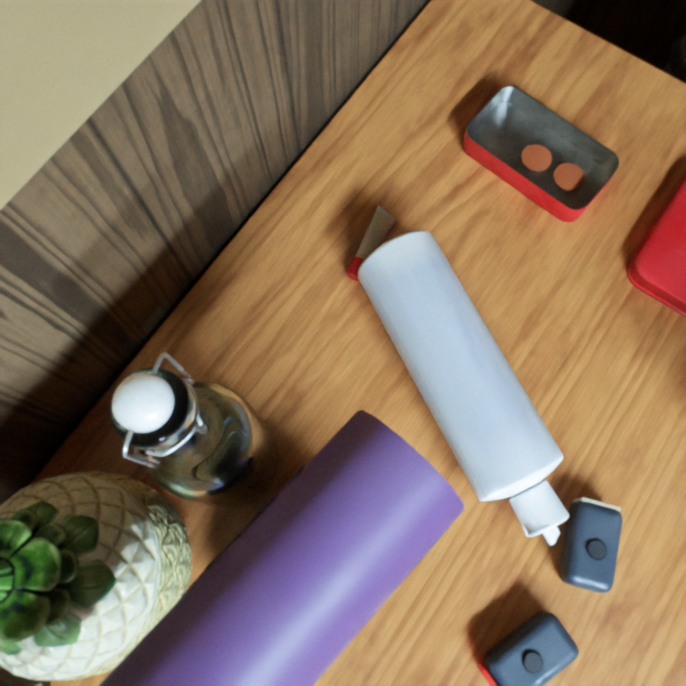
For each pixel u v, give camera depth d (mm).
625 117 538
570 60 554
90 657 330
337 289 495
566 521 439
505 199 516
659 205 514
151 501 380
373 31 522
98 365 452
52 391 420
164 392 256
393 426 464
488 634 424
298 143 523
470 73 551
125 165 352
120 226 380
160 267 448
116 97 316
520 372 475
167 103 352
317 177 523
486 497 408
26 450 435
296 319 488
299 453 459
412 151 529
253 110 433
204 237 478
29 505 334
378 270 441
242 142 445
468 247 504
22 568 286
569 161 522
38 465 461
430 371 422
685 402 468
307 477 244
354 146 531
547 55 556
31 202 308
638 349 480
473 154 519
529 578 434
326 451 249
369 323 487
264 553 229
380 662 420
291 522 232
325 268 500
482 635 424
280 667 218
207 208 456
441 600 430
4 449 411
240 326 487
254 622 219
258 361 479
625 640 423
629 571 435
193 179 419
